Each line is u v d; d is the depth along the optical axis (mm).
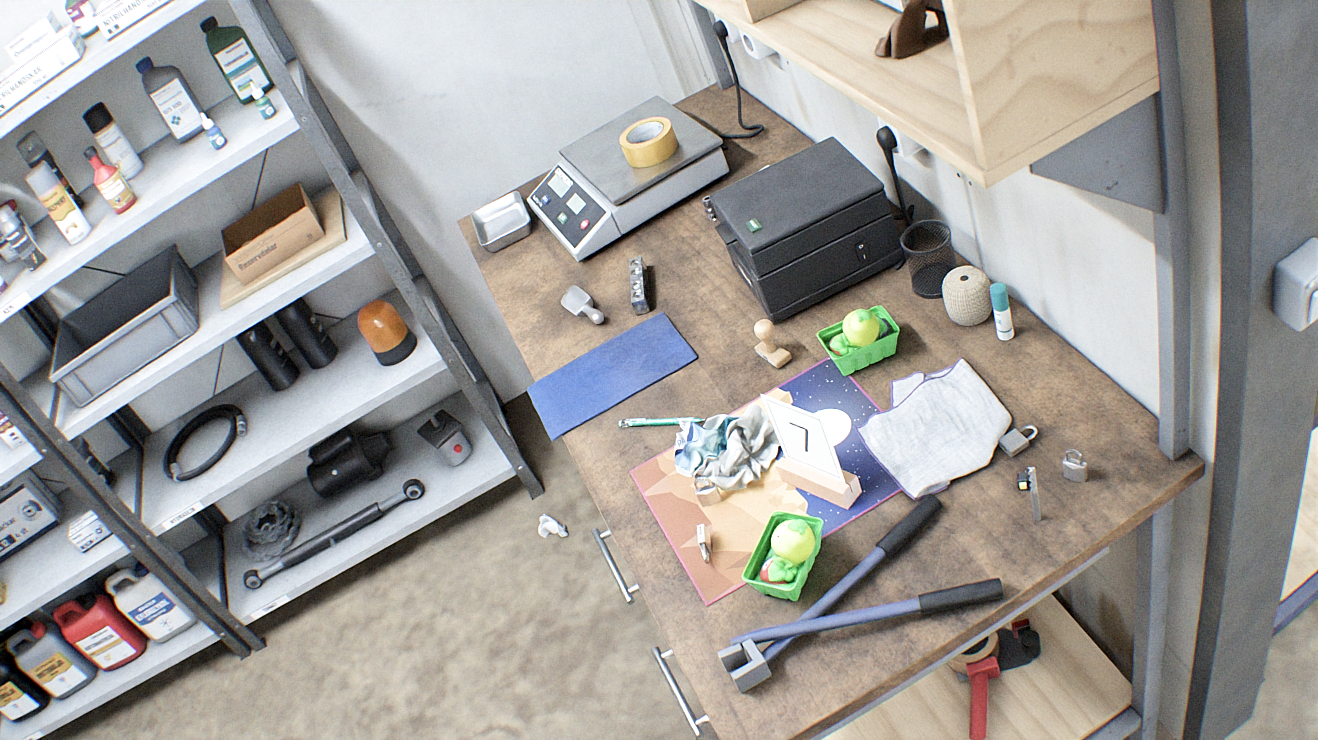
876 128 1805
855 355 1570
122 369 2340
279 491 3163
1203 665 1556
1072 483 1314
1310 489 1898
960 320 1581
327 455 2962
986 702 1816
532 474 2921
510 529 2903
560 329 1942
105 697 2741
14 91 1884
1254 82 856
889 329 1584
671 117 2195
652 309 1891
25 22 2171
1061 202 1329
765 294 1697
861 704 1213
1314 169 959
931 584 1283
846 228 1672
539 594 2693
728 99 2373
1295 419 1207
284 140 2619
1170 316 1120
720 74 2386
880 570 1326
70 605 2663
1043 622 1927
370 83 2635
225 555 3016
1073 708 1772
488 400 3128
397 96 2682
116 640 2731
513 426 3225
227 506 3114
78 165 2413
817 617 1289
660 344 1802
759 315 1779
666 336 1811
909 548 1335
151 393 2821
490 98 2788
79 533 2519
